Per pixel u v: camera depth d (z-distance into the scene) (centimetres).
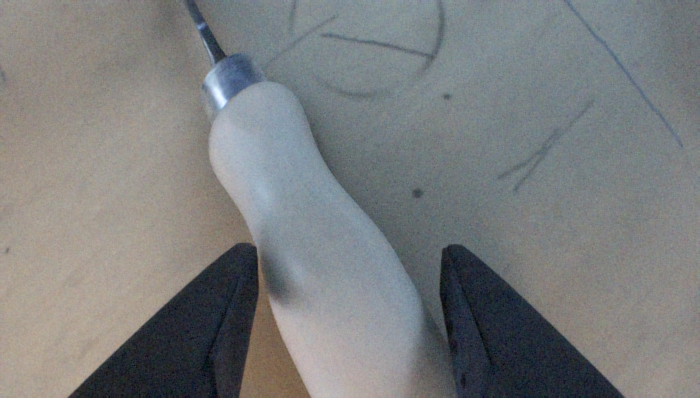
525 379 9.1
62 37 21.3
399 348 13.1
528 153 18.1
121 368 9.3
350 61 19.7
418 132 18.7
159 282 17.9
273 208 15.0
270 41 20.2
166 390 8.9
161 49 20.6
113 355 9.8
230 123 15.9
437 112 18.8
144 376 9.2
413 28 19.9
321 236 14.2
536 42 19.4
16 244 18.7
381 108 19.0
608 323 16.3
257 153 15.6
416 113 18.9
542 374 9.2
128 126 19.7
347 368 13.1
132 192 18.9
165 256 18.1
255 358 16.9
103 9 21.5
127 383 8.9
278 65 19.9
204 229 18.3
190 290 12.3
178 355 9.8
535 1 19.9
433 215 17.8
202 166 19.0
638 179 17.5
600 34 19.3
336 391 13.2
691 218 17.0
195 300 11.9
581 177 17.7
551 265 17.0
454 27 19.8
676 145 17.8
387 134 18.7
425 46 19.6
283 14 20.5
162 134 19.5
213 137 16.3
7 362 17.4
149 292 17.8
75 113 20.1
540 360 9.6
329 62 19.7
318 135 18.9
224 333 11.0
